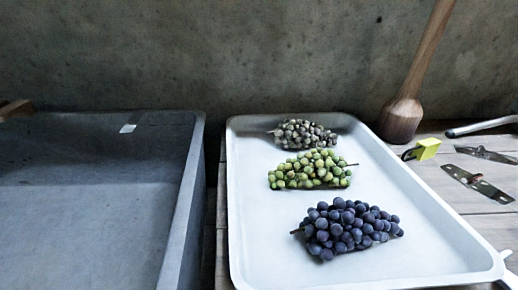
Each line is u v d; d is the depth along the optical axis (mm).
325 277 287
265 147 522
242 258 298
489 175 458
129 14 479
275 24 510
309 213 310
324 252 285
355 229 288
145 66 536
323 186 421
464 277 254
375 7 507
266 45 532
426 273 293
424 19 528
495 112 679
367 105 634
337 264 301
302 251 315
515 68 609
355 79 592
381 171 455
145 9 477
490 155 510
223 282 285
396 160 428
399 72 590
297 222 355
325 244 292
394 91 618
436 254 314
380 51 558
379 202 390
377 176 445
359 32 532
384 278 287
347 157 495
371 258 308
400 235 323
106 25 487
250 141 542
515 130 608
